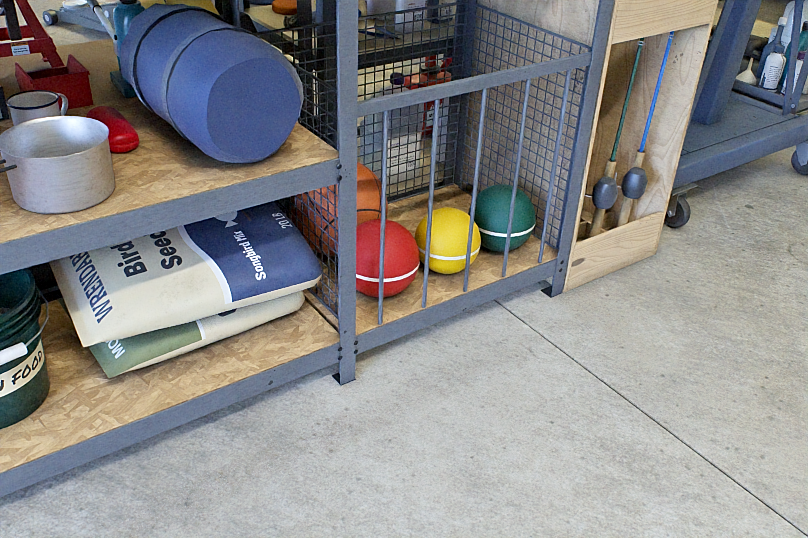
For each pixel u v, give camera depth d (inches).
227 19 67.92
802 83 111.07
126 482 59.69
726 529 58.28
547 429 66.20
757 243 93.46
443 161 89.97
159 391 61.24
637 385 71.33
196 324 63.32
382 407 67.61
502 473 61.95
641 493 60.82
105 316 57.38
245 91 52.50
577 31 71.48
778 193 104.67
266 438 64.05
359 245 69.01
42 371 58.88
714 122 103.11
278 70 53.18
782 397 70.76
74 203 49.40
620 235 84.42
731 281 86.34
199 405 61.34
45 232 47.86
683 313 80.95
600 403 69.14
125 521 56.72
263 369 63.89
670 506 59.87
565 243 79.28
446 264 73.56
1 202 50.53
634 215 90.83
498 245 77.68
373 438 64.53
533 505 59.42
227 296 60.84
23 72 64.45
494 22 79.23
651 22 71.11
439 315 73.22
